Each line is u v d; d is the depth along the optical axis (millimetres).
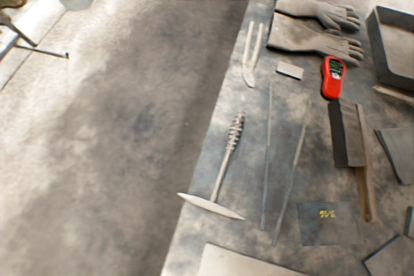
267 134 450
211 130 460
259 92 501
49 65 833
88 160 667
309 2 606
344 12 594
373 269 339
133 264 547
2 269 529
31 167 654
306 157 436
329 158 435
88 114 736
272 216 388
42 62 840
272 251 363
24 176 642
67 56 850
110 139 697
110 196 622
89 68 824
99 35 902
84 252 556
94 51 862
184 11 964
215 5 984
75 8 954
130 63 832
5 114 736
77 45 878
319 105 488
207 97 766
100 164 662
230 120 470
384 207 392
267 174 413
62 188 628
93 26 927
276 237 365
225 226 381
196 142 695
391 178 416
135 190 630
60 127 715
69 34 908
